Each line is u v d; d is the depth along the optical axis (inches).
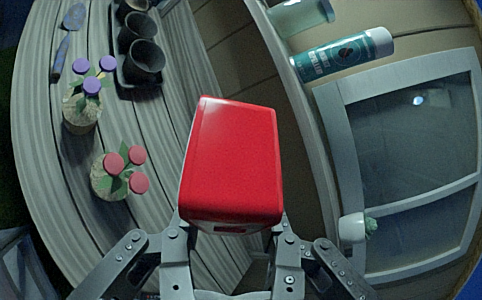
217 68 21.99
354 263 19.17
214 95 20.78
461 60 6.08
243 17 18.13
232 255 22.86
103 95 13.10
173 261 2.36
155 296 11.28
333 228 12.60
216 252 20.63
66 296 14.00
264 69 19.21
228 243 22.97
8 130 12.40
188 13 18.95
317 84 16.99
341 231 13.74
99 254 9.46
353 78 14.35
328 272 2.45
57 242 6.63
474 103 6.64
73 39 9.54
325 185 12.09
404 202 14.36
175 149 19.88
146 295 10.64
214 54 21.56
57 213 7.50
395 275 15.85
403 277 15.06
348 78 14.60
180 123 21.43
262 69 19.32
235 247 23.90
